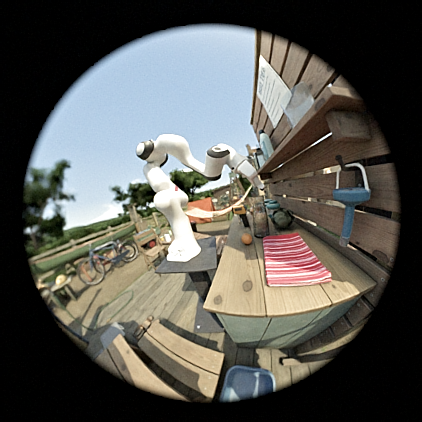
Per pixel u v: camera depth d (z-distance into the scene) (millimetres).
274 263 210
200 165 442
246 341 208
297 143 176
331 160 124
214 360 175
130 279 1168
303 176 366
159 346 235
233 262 286
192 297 843
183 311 663
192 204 4915
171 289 985
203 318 569
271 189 732
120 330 244
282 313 91
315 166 194
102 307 488
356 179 68
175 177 17212
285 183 455
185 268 370
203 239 658
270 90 190
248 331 161
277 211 402
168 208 362
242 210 546
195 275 496
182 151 373
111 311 487
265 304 123
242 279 207
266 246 294
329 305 54
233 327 173
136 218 3438
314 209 247
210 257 423
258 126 529
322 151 143
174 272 354
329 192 161
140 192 14054
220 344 329
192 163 431
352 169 64
